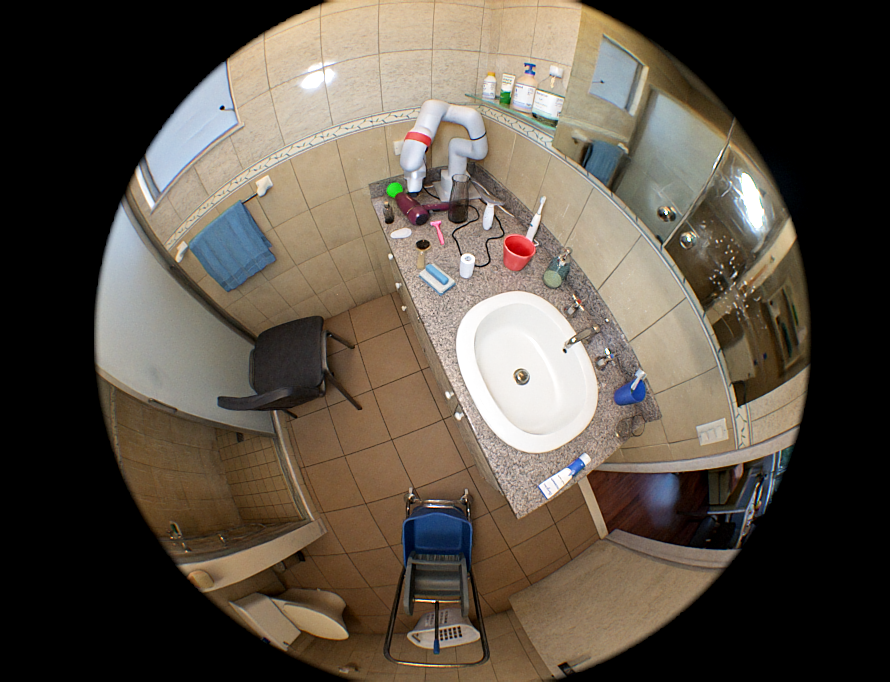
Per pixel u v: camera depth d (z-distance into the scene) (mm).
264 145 469
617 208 494
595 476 1269
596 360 702
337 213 983
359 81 433
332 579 862
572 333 734
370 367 1535
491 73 456
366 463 1290
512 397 789
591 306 753
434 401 1470
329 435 1339
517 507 532
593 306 743
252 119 326
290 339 1092
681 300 406
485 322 780
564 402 757
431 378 1526
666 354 502
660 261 434
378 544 1060
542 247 882
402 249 855
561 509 1185
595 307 735
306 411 1387
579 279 761
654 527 994
